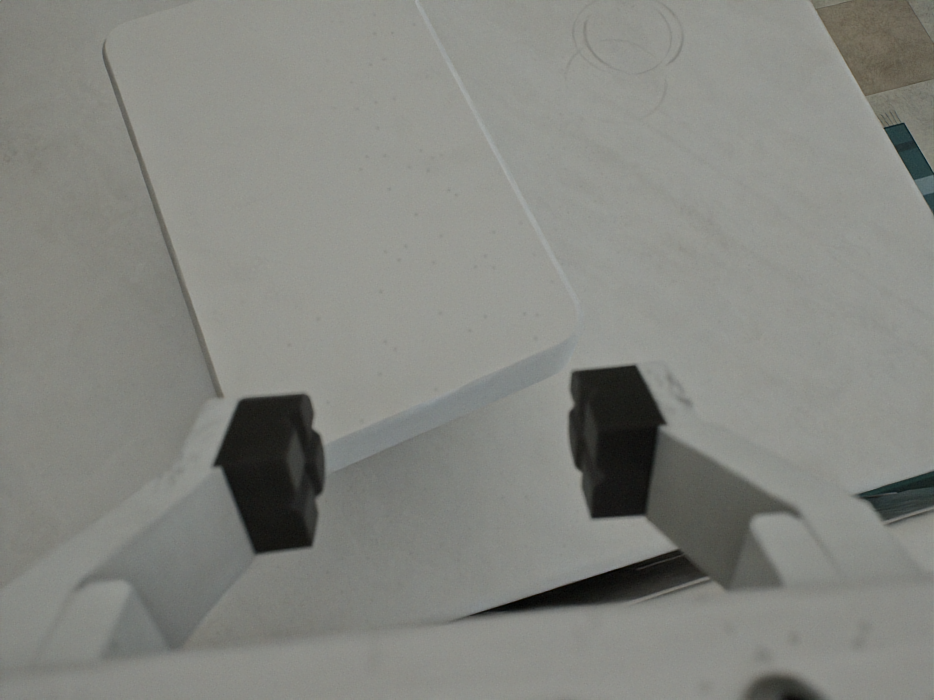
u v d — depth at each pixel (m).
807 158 0.386
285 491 0.082
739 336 0.349
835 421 0.335
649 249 0.365
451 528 0.314
